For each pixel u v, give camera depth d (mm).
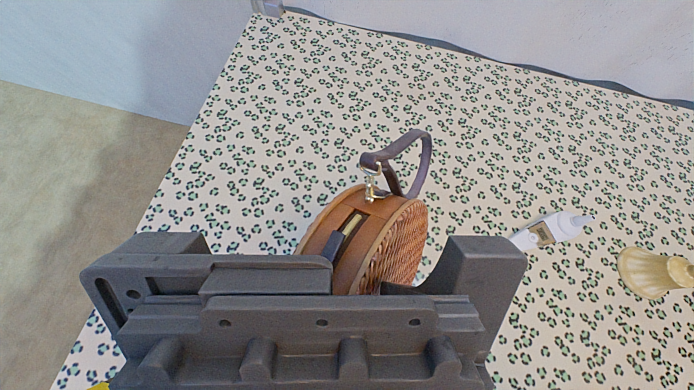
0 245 1081
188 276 60
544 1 418
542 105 502
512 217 418
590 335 367
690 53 446
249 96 459
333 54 506
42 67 1112
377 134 452
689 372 360
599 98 519
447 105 485
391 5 486
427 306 52
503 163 451
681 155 486
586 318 374
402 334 55
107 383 281
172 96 1082
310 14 587
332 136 444
